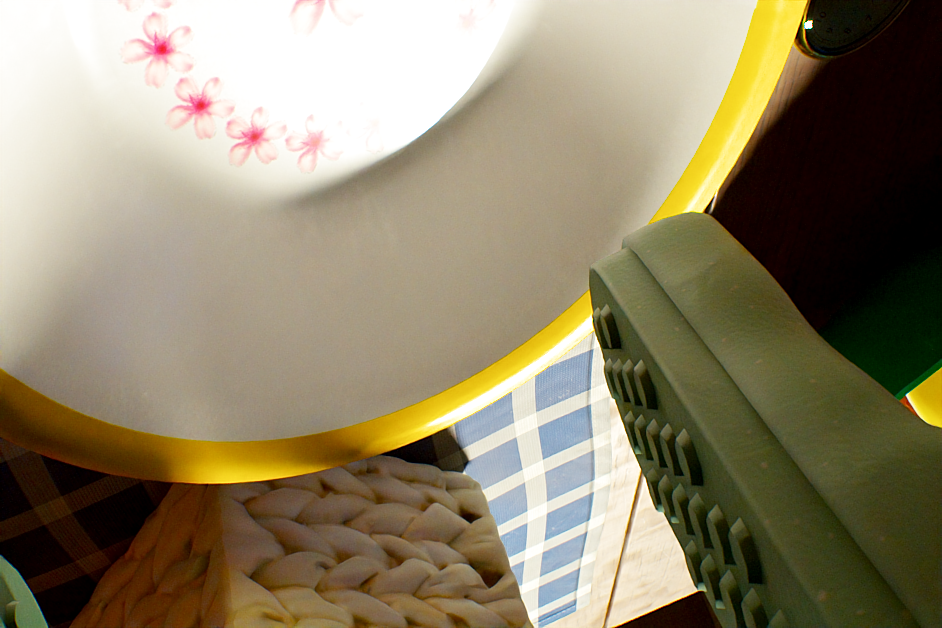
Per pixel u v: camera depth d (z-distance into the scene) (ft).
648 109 0.825
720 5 0.745
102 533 1.157
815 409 0.175
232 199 0.847
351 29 0.779
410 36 0.805
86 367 0.759
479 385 0.933
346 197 0.894
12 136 0.667
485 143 0.891
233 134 0.805
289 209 0.877
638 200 0.862
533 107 0.869
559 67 0.846
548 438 1.396
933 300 1.146
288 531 1.057
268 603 0.981
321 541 1.087
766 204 1.204
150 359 0.804
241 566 0.981
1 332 0.691
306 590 1.031
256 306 0.866
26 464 1.024
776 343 0.198
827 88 1.092
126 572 1.130
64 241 0.730
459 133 0.891
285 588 1.022
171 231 0.812
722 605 0.209
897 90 1.142
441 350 0.922
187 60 0.743
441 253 0.913
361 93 0.826
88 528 1.140
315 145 0.846
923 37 1.092
